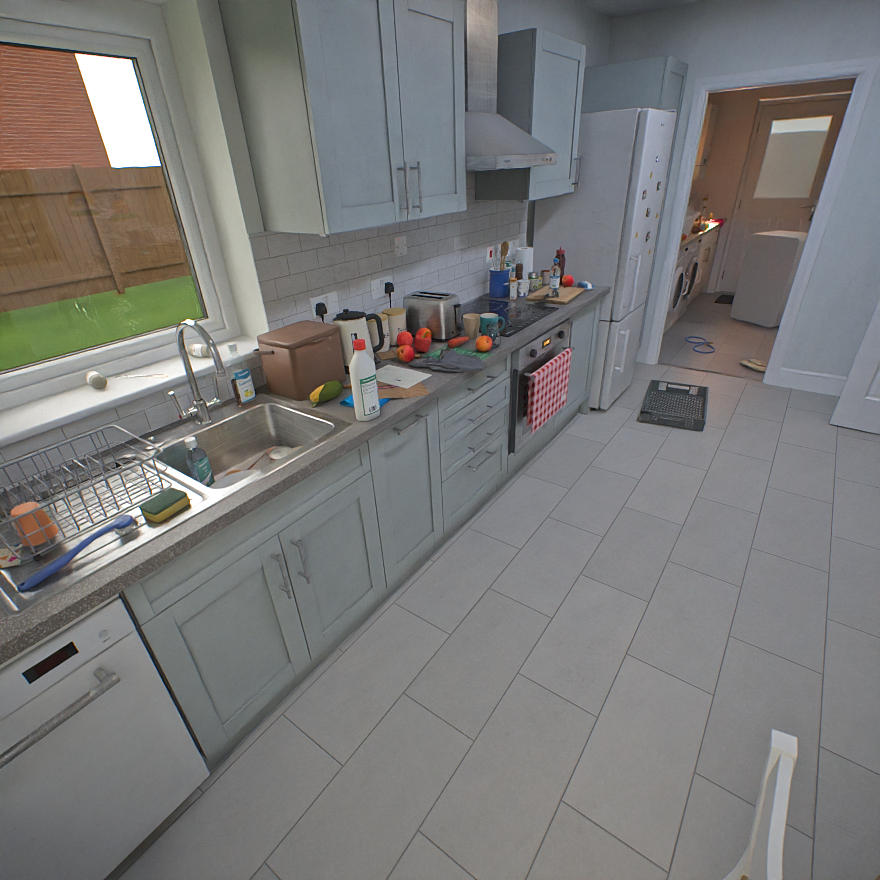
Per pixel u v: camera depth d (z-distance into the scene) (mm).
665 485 2784
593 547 2368
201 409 1616
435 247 2570
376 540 1836
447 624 2010
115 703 1136
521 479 2898
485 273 3031
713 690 1716
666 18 3343
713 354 4537
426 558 2321
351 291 2175
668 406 3648
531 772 1512
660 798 1436
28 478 1379
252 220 1723
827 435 3188
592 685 1751
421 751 1579
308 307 2008
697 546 2344
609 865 1306
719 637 1902
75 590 1004
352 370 1527
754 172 5792
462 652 1892
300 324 1874
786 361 3784
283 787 1504
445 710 1694
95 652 1062
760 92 5397
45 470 1288
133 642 1132
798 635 1895
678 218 3788
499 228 3025
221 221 1772
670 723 1623
